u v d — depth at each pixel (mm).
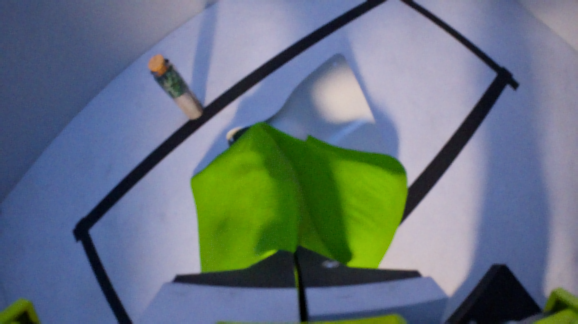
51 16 183
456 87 251
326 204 194
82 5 201
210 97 272
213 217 212
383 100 253
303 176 213
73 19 204
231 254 170
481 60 261
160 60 185
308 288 65
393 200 184
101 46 255
